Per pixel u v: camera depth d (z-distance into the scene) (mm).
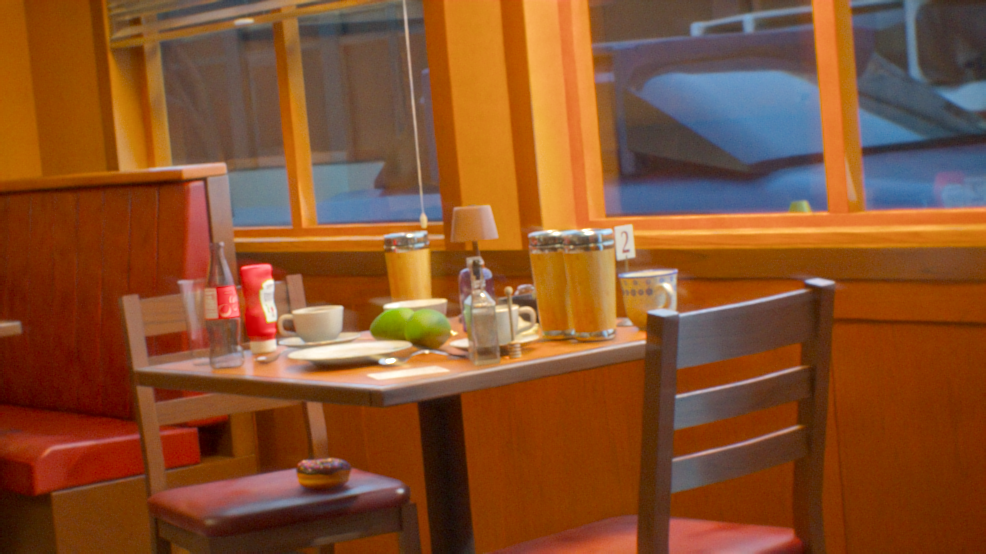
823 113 3940
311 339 3814
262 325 3873
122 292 5605
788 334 3196
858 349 3826
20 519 5308
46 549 5206
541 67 4498
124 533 5254
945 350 3663
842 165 3918
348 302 5148
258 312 3867
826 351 3270
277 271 5389
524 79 4493
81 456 5188
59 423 5631
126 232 5593
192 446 5359
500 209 4622
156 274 5466
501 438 4722
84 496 5191
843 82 3908
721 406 3120
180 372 3704
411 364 3495
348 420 5213
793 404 3976
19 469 5177
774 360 4002
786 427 3998
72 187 5975
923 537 3757
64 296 5882
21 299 6105
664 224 4331
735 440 4115
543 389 4579
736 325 3111
